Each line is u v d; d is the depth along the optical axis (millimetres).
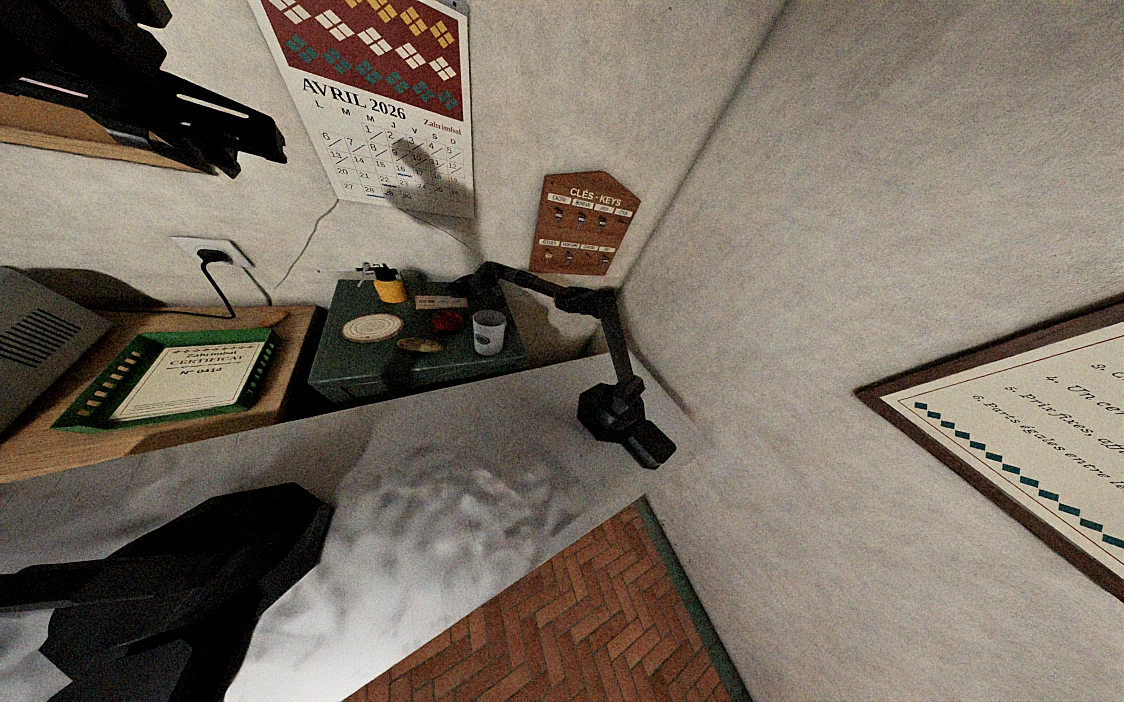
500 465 511
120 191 469
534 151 650
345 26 406
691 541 1102
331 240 658
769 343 715
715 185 785
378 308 683
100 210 480
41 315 468
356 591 343
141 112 206
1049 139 357
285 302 750
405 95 489
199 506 350
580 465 559
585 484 533
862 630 622
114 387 487
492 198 710
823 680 715
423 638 332
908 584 541
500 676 812
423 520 416
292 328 700
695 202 853
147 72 182
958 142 418
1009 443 410
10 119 371
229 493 373
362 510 402
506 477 498
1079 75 335
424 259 791
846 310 565
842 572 641
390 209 646
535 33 486
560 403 662
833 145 546
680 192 900
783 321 677
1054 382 372
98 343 543
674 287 985
